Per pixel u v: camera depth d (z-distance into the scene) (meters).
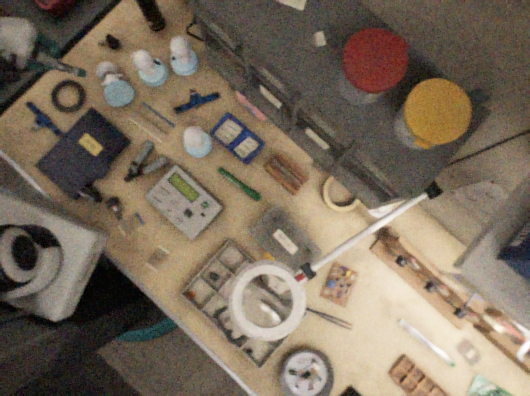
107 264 1.494
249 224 0.992
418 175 0.528
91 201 0.945
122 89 0.971
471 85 0.531
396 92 0.542
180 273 0.973
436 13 0.477
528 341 0.498
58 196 0.990
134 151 1.009
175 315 0.961
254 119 1.027
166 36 1.050
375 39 0.484
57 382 1.685
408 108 0.474
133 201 0.993
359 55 0.481
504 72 0.473
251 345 0.953
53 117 1.015
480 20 0.441
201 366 1.708
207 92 1.033
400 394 0.949
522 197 0.455
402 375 0.952
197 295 0.965
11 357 0.655
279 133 1.024
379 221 0.693
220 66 0.740
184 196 0.963
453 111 0.475
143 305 1.338
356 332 0.965
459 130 0.472
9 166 1.798
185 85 1.034
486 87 0.514
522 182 0.471
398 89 0.543
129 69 1.036
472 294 0.505
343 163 0.687
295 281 0.684
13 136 1.007
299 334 0.961
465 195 0.789
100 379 1.689
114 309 1.049
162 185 0.965
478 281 0.442
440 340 0.967
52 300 0.802
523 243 0.422
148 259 0.976
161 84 1.033
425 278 0.915
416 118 0.473
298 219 0.997
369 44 0.483
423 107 0.475
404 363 0.956
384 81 0.477
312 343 0.959
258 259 0.982
